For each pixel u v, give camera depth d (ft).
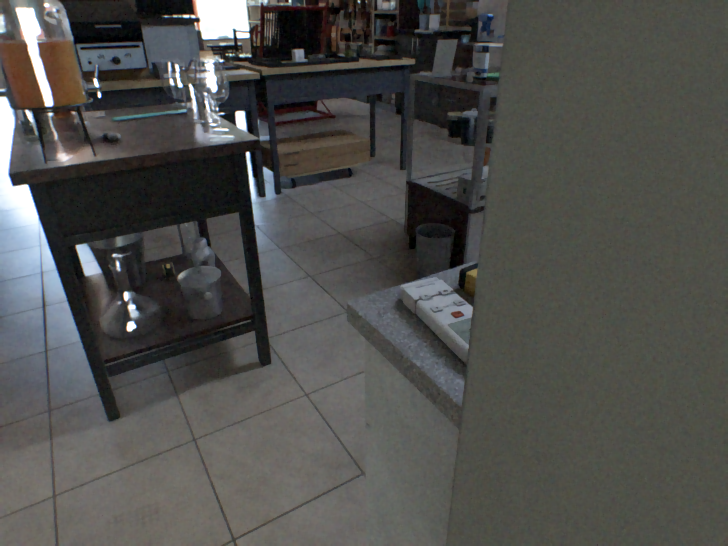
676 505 0.283
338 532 4.304
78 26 8.853
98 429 5.387
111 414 5.456
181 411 5.617
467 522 0.491
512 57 0.303
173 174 4.814
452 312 1.857
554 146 0.293
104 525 4.383
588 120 0.270
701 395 0.254
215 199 5.134
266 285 8.157
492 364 0.395
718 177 0.222
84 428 5.401
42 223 4.362
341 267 8.707
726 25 0.206
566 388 0.333
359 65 11.773
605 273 0.285
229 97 10.645
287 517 4.435
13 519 4.442
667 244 0.250
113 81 9.610
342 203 11.545
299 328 7.053
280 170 11.974
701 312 0.244
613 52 0.249
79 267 6.902
